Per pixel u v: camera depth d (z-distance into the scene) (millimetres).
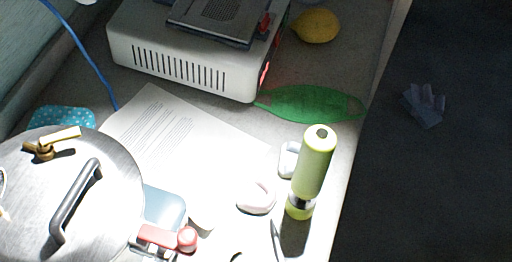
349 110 1005
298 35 1084
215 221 849
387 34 1306
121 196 624
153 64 979
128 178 643
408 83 2244
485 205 1916
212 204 869
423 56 2345
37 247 578
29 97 946
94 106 972
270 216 863
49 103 970
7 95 900
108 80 1011
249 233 843
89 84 1002
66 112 928
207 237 835
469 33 2453
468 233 1845
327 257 836
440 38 2421
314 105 994
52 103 970
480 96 2227
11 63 891
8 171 631
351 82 1048
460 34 2445
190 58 930
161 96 995
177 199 792
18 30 883
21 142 661
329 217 869
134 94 995
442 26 2470
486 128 2127
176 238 600
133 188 637
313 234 849
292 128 971
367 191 1919
